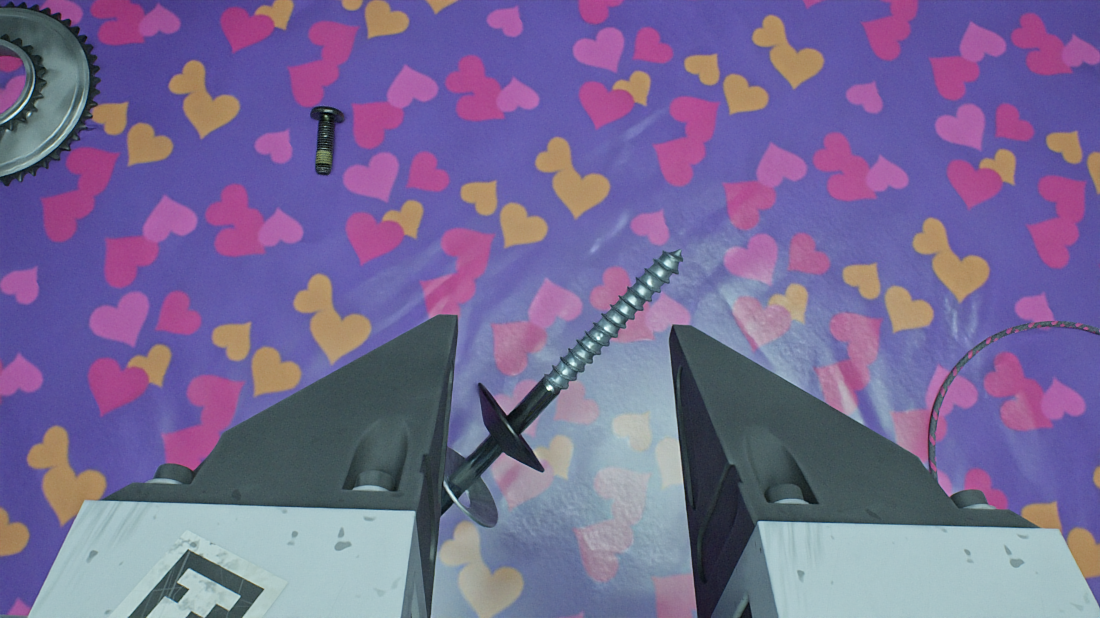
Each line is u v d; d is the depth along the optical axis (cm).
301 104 47.7
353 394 12.7
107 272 44.8
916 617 9.3
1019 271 46.3
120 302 44.4
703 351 15.1
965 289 45.9
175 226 45.6
